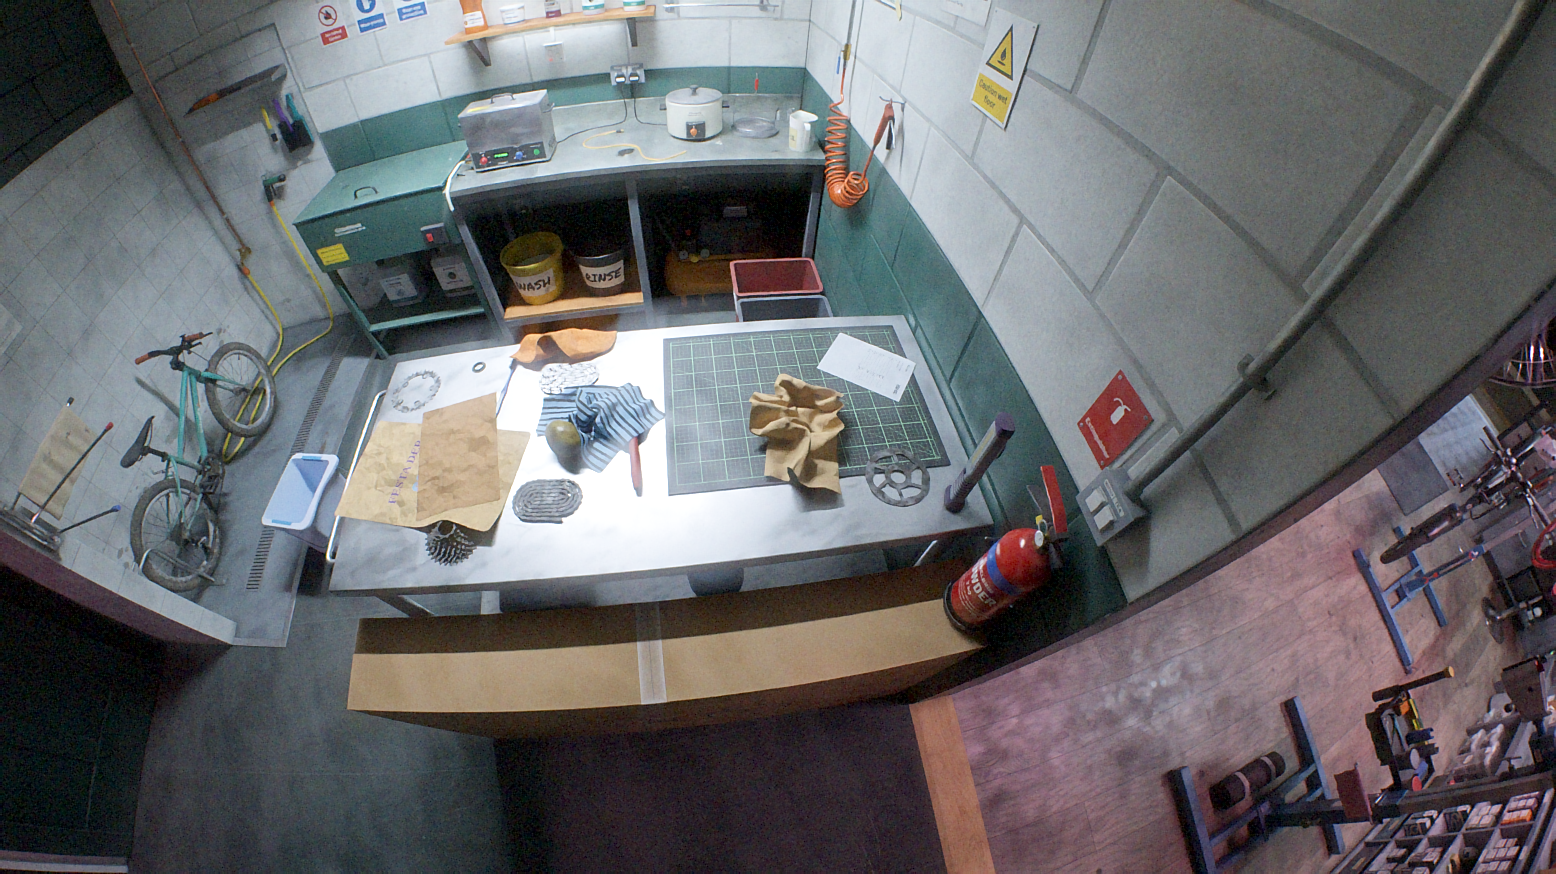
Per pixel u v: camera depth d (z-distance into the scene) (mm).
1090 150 583
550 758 1369
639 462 996
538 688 853
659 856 1240
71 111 662
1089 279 649
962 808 1365
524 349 1162
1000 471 964
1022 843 1298
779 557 930
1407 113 186
